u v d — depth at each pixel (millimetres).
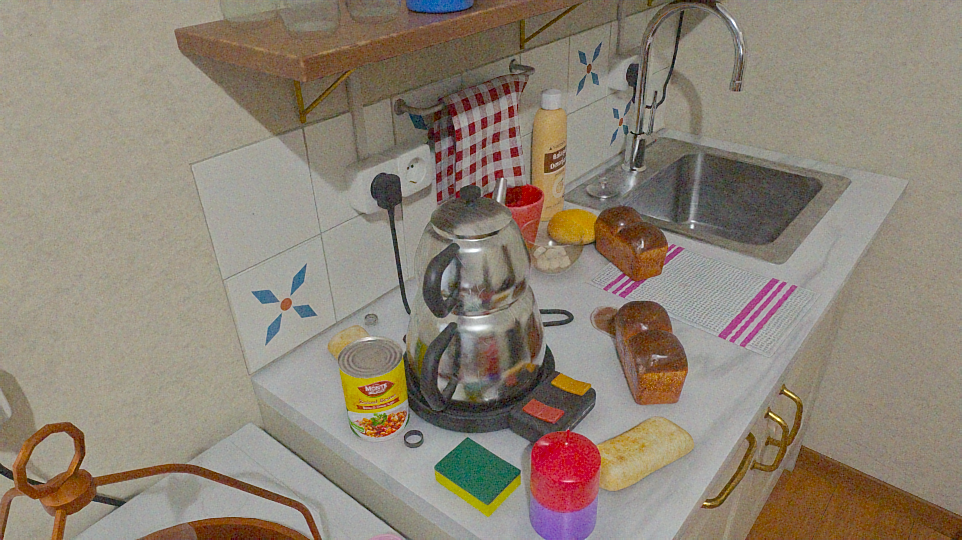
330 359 931
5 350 654
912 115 1353
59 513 442
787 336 949
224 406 889
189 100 717
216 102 742
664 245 1052
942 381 1540
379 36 622
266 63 597
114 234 701
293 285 909
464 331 750
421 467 760
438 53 989
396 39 636
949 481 1632
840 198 1324
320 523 747
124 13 640
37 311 666
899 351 1575
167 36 678
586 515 653
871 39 1342
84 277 691
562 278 1096
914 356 1557
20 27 579
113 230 699
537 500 655
